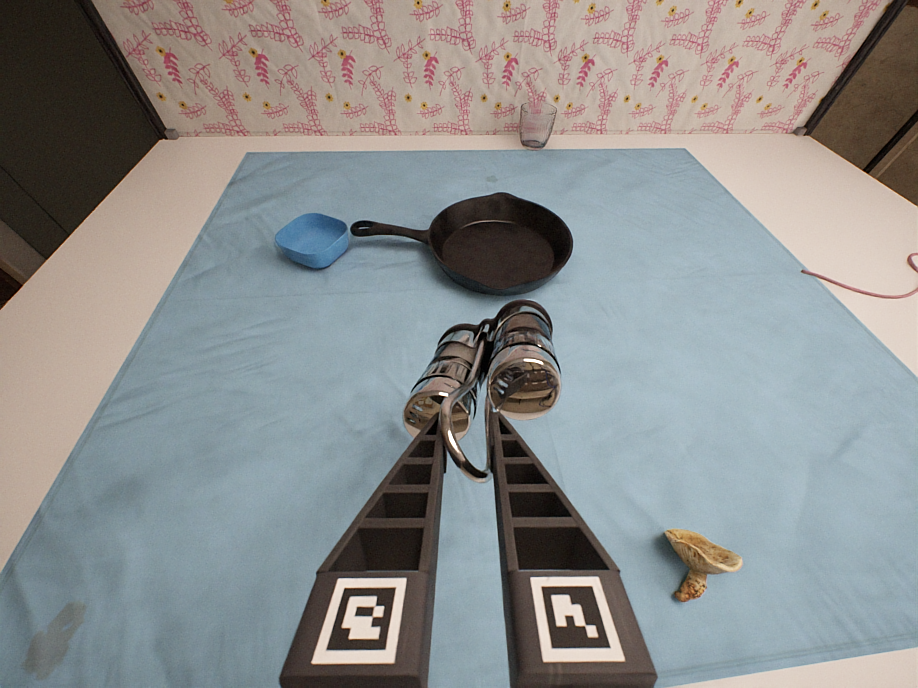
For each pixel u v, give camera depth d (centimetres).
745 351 52.1
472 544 35.7
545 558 11.7
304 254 54.8
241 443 41.0
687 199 77.4
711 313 56.6
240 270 58.5
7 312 51.4
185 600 32.1
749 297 59.2
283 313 53.2
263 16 71.4
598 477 40.2
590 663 7.9
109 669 29.2
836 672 30.9
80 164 126.5
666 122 95.7
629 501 38.8
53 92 109.7
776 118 97.9
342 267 59.9
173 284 56.0
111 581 32.7
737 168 87.2
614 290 59.0
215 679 29.1
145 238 62.6
